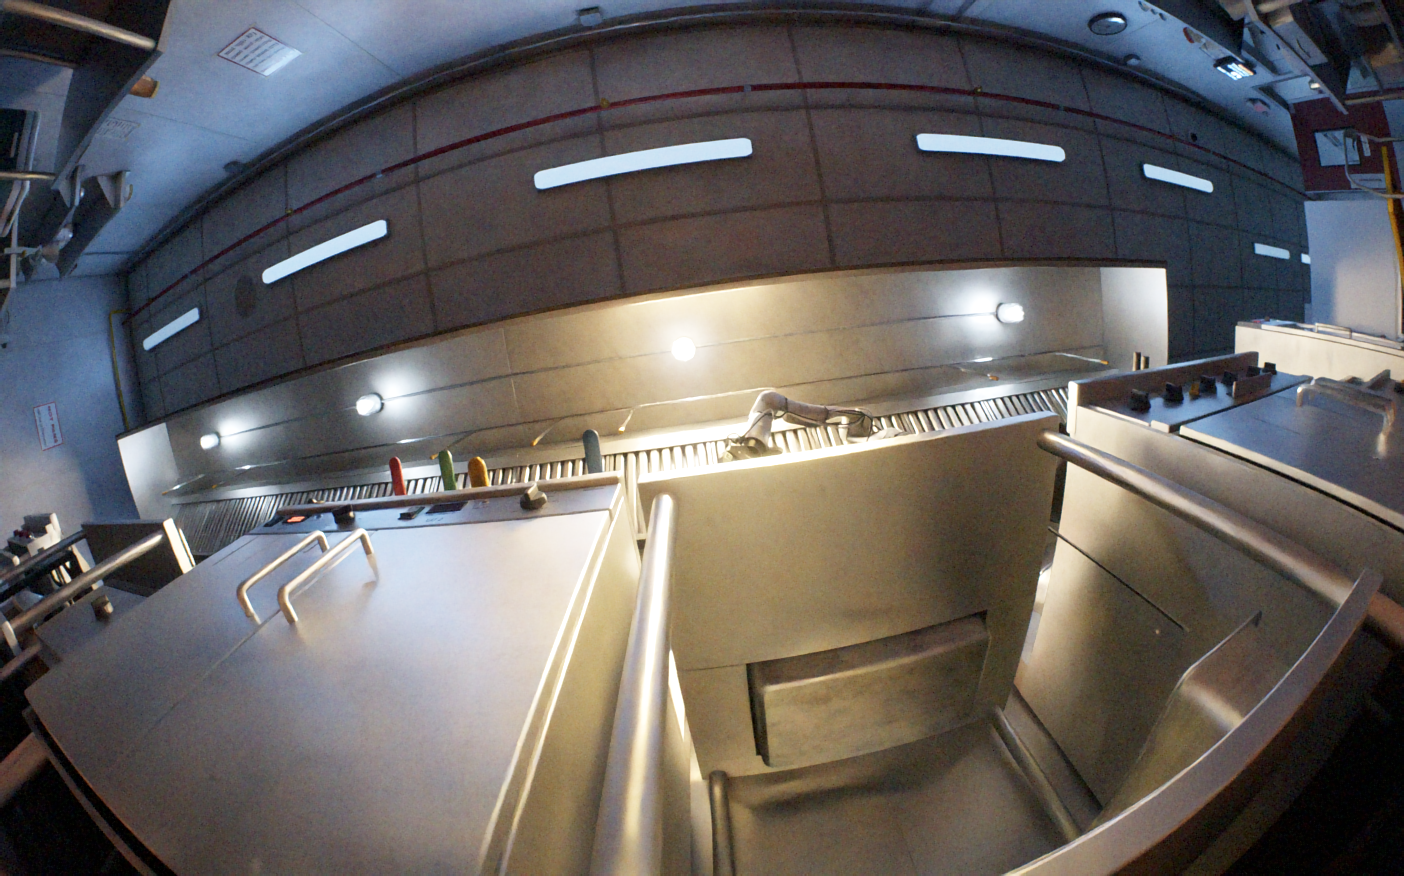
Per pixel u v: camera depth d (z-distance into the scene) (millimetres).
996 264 1723
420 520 673
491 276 2608
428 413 2462
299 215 2463
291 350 2685
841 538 752
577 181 2451
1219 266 2477
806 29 2249
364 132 2352
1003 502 742
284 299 2597
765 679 777
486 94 2337
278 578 488
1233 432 403
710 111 2393
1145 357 863
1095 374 2250
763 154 2453
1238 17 481
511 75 2313
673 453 2333
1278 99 1264
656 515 650
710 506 737
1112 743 544
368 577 492
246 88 1413
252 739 212
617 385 2431
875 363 2405
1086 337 2354
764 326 2364
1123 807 253
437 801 199
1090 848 110
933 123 2376
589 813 313
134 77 471
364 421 2472
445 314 2655
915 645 774
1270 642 254
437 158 2425
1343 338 724
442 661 338
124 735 148
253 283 2557
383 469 2436
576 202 2517
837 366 2409
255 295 2579
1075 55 2116
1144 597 499
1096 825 283
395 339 2683
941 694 779
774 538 751
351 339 2677
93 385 2084
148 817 93
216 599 418
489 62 2230
